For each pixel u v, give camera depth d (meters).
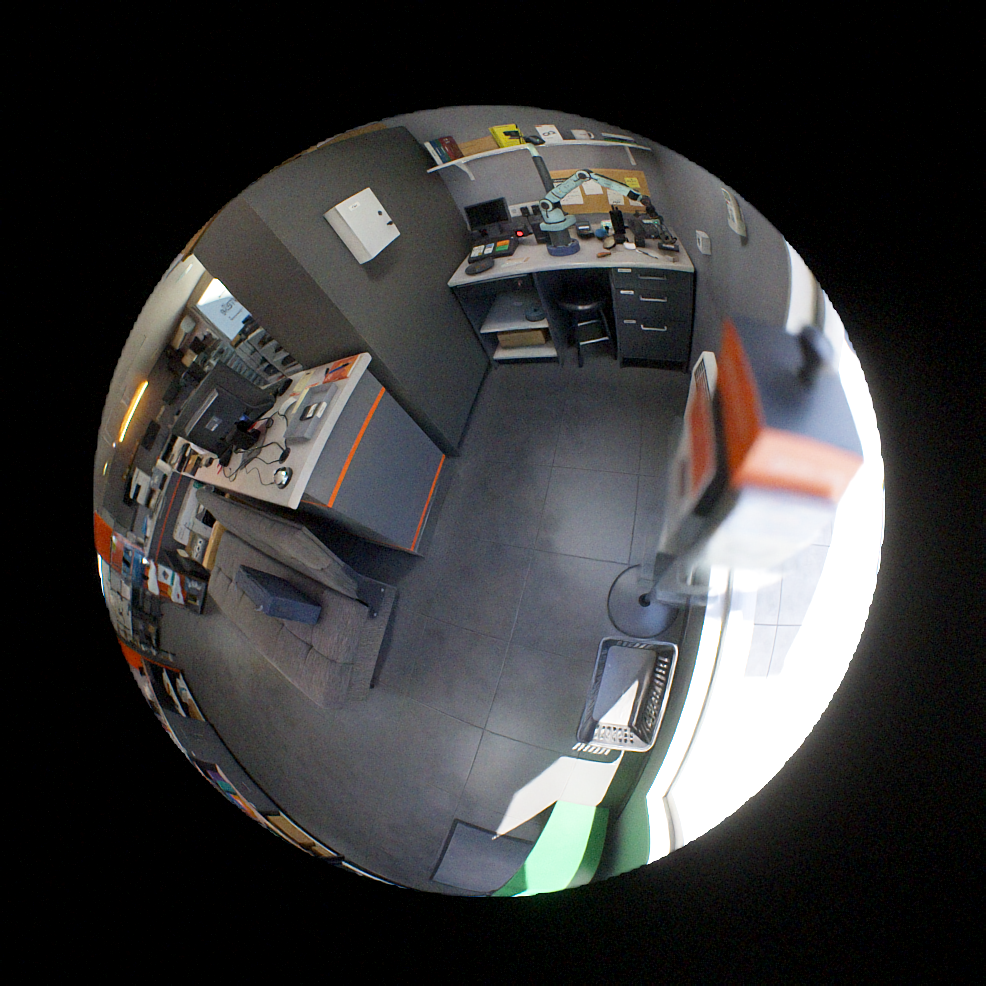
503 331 1.911
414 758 1.242
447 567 1.628
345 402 1.069
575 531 1.466
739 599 0.789
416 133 0.781
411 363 1.364
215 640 2.188
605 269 1.566
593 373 1.798
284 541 1.010
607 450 1.569
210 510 1.662
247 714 1.699
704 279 0.867
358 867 0.757
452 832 0.972
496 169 1.101
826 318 0.197
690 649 0.920
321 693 1.117
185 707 1.850
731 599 0.803
